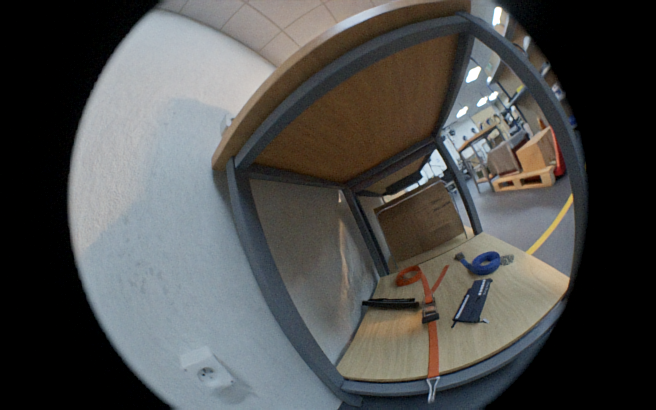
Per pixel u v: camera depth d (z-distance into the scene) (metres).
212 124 0.346
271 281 0.241
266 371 0.152
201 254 0.210
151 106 0.143
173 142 0.216
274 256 0.366
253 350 0.173
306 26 0.897
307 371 0.210
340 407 0.137
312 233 0.553
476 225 0.525
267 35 0.858
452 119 4.774
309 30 0.964
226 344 0.143
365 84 0.249
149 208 0.139
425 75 0.239
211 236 0.247
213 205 0.280
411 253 0.963
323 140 0.408
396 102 0.336
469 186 2.755
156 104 0.158
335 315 0.419
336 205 0.855
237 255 0.280
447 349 0.139
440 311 0.281
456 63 0.169
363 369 0.202
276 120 0.222
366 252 0.909
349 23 0.114
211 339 0.128
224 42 0.545
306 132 0.344
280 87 0.195
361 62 0.159
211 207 0.273
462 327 0.169
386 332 0.324
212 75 0.386
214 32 0.448
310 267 0.455
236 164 0.284
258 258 0.245
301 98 0.199
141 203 0.124
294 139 0.351
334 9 0.711
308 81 0.190
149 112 0.141
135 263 0.080
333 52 0.159
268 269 0.250
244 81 0.602
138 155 0.123
